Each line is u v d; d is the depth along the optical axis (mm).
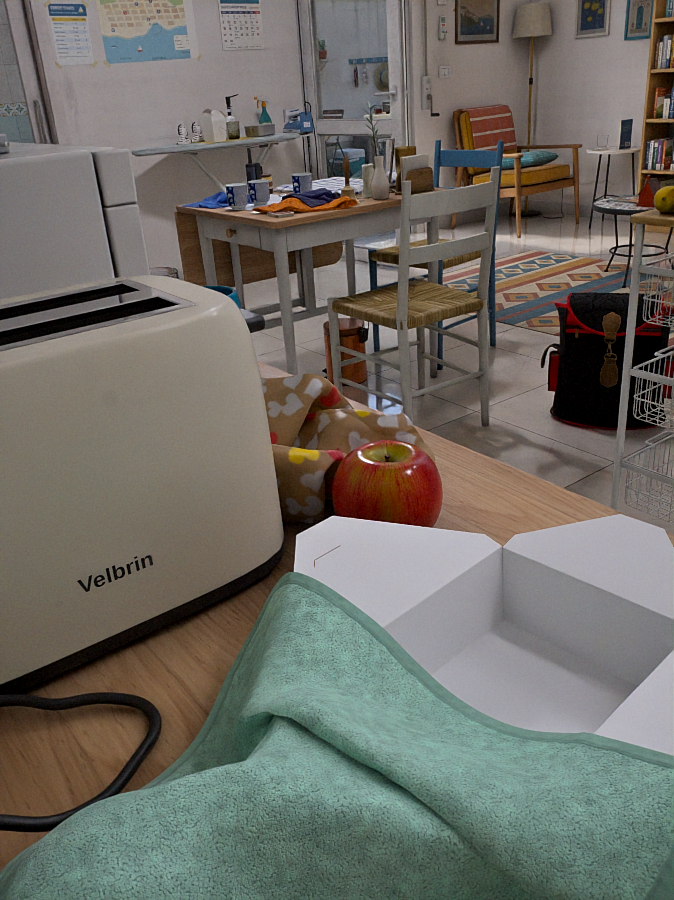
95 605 460
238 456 494
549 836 282
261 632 428
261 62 5071
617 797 294
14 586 427
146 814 286
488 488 641
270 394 677
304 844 288
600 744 326
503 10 6116
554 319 3922
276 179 5391
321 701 346
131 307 494
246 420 493
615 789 298
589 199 6370
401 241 2359
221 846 284
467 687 433
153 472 457
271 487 527
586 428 2751
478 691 430
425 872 289
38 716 439
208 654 477
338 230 2782
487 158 3360
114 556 458
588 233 5809
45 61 4319
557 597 451
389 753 316
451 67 5985
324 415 672
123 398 434
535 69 6404
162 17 4623
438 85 5964
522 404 2983
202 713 433
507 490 635
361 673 387
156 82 4717
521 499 621
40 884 265
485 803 292
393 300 2730
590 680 432
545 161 5962
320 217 2659
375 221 2866
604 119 6052
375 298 2760
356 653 394
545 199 6712
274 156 5329
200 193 5095
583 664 444
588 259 5041
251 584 541
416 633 430
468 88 6144
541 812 289
